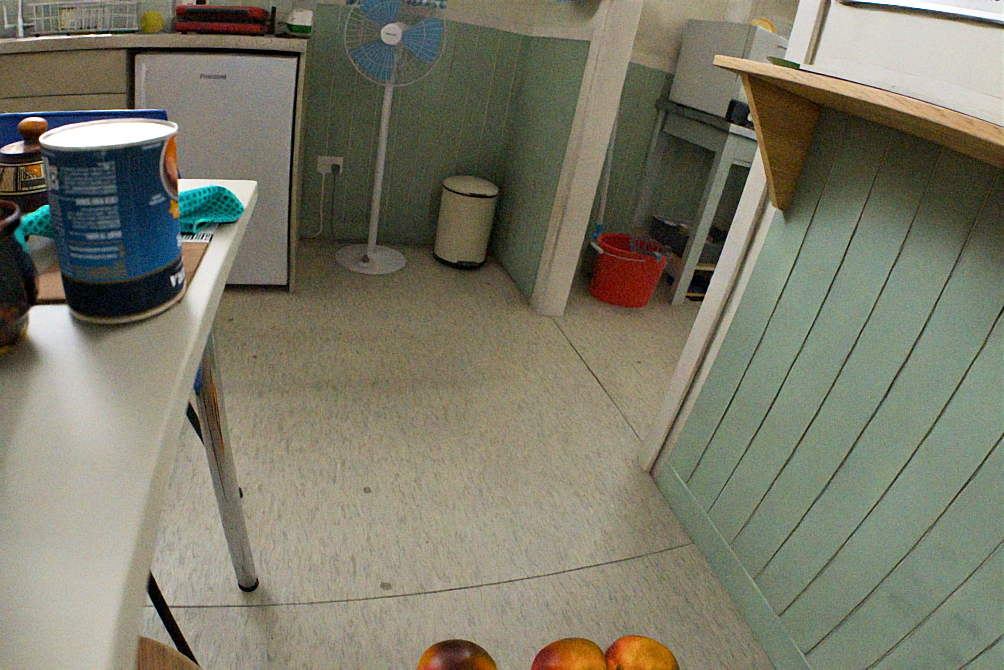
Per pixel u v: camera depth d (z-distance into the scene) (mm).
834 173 807
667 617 975
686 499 1205
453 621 906
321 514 1063
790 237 919
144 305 291
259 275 1772
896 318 703
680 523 1221
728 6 1991
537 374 1701
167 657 361
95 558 159
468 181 2187
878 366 736
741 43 1865
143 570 175
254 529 987
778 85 749
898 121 567
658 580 1059
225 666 727
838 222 808
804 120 820
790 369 925
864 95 522
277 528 1004
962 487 576
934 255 633
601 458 1394
